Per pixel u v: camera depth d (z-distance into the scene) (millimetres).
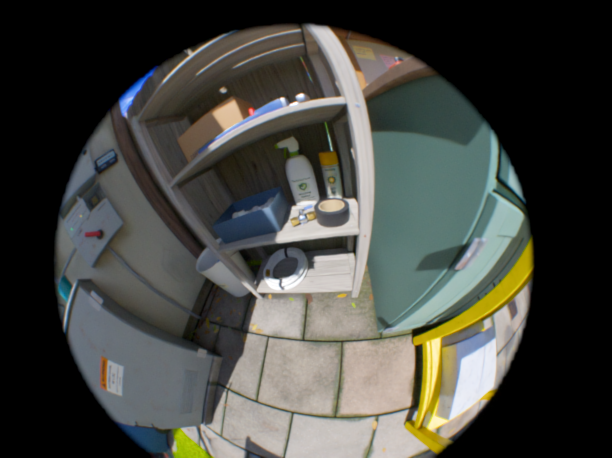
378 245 517
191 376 392
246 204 580
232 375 550
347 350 518
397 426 156
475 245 59
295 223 432
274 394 451
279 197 462
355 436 203
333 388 416
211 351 675
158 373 243
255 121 163
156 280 561
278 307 781
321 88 185
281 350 606
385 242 430
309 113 170
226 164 483
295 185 468
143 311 433
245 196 628
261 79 162
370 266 687
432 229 160
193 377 399
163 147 327
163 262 622
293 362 550
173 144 336
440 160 80
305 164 399
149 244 519
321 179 519
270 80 170
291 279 686
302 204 532
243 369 569
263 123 171
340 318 633
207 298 1027
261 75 145
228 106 176
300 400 409
